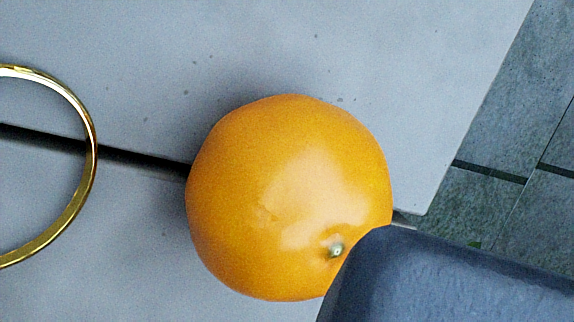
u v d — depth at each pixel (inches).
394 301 3.04
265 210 12.47
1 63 12.02
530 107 60.65
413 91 15.20
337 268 13.07
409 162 15.73
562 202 65.28
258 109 13.05
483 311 3.05
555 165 63.73
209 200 12.78
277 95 13.37
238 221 12.58
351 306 3.06
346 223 12.70
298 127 12.74
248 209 12.52
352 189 12.68
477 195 61.62
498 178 61.96
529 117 60.95
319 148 12.64
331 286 3.58
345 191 12.62
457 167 60.05
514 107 60.07
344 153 12.76
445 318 3.04
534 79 59.88
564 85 61.18
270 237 12.50
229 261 12.83
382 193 13.03
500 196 62.56
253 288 12.93
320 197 12.51
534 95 60.40
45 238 13.21
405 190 15.93
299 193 12.47
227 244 12.70
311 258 12.73
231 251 12.72
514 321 3.05
